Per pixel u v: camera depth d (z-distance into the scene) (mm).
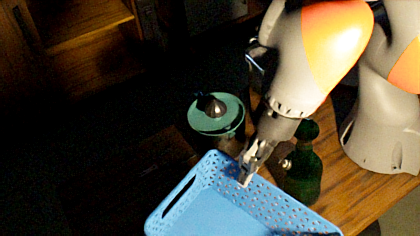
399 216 1878
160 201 1177
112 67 2613
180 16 2531
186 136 1351
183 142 1333
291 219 743
